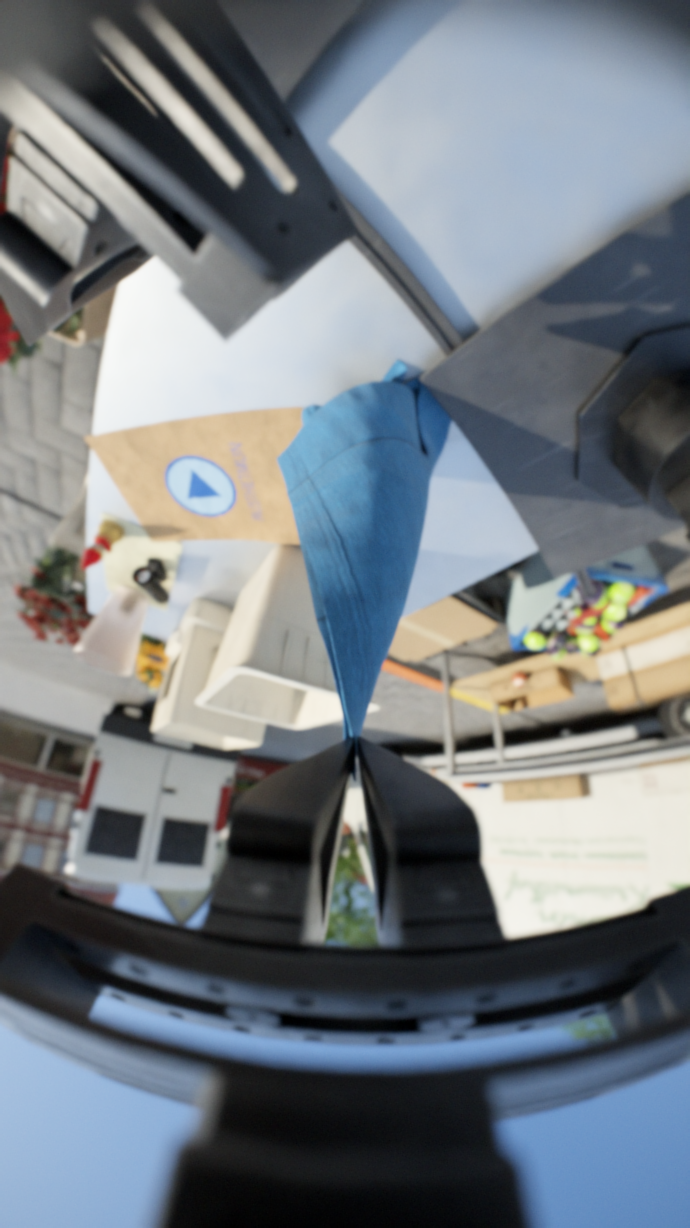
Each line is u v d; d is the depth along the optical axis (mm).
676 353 170
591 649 1105
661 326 162
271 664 355
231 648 426
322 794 73
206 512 432
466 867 54
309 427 235
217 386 279
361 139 112
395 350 244
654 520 331
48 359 591
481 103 85
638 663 1192
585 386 222
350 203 139
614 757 1019
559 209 130
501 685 1723
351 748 121
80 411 732
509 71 67
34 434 777
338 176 133
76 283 61
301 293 206
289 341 242
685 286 132
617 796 2268
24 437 781
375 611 163
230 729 594
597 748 3033
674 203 93
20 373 603
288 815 62
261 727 636
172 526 458
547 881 2384
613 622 974
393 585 174
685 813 1785
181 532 469
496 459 304
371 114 98
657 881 1718
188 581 588
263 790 72
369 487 193
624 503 311
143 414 301
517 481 323
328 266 187
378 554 175
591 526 360
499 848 2899
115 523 447
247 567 541
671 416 181
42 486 967
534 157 106
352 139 112
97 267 58
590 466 281
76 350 582
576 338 190
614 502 313
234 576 566
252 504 417
